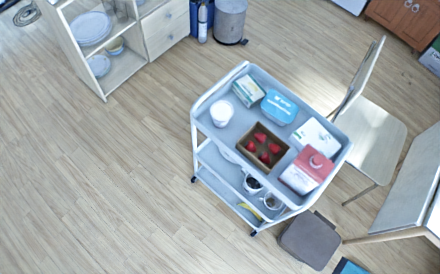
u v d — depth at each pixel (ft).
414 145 4.005
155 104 5.739
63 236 4.561
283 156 2.650
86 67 4.577
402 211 3.032
